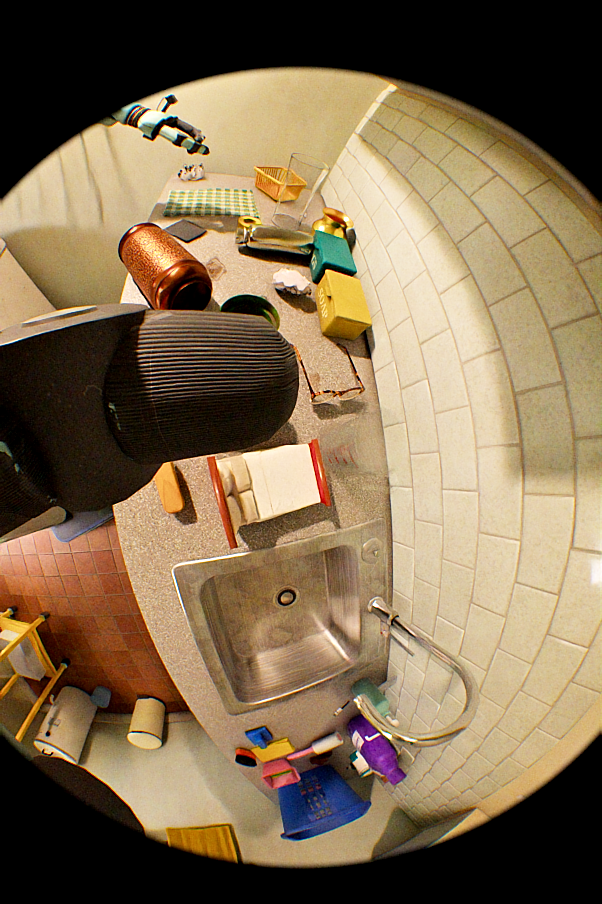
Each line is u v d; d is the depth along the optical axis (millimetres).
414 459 424
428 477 393
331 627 622
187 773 470
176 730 796
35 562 730
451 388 317
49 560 780
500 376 231
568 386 142
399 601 486
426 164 150
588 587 113
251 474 337
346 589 532
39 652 503
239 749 327
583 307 89
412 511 442
